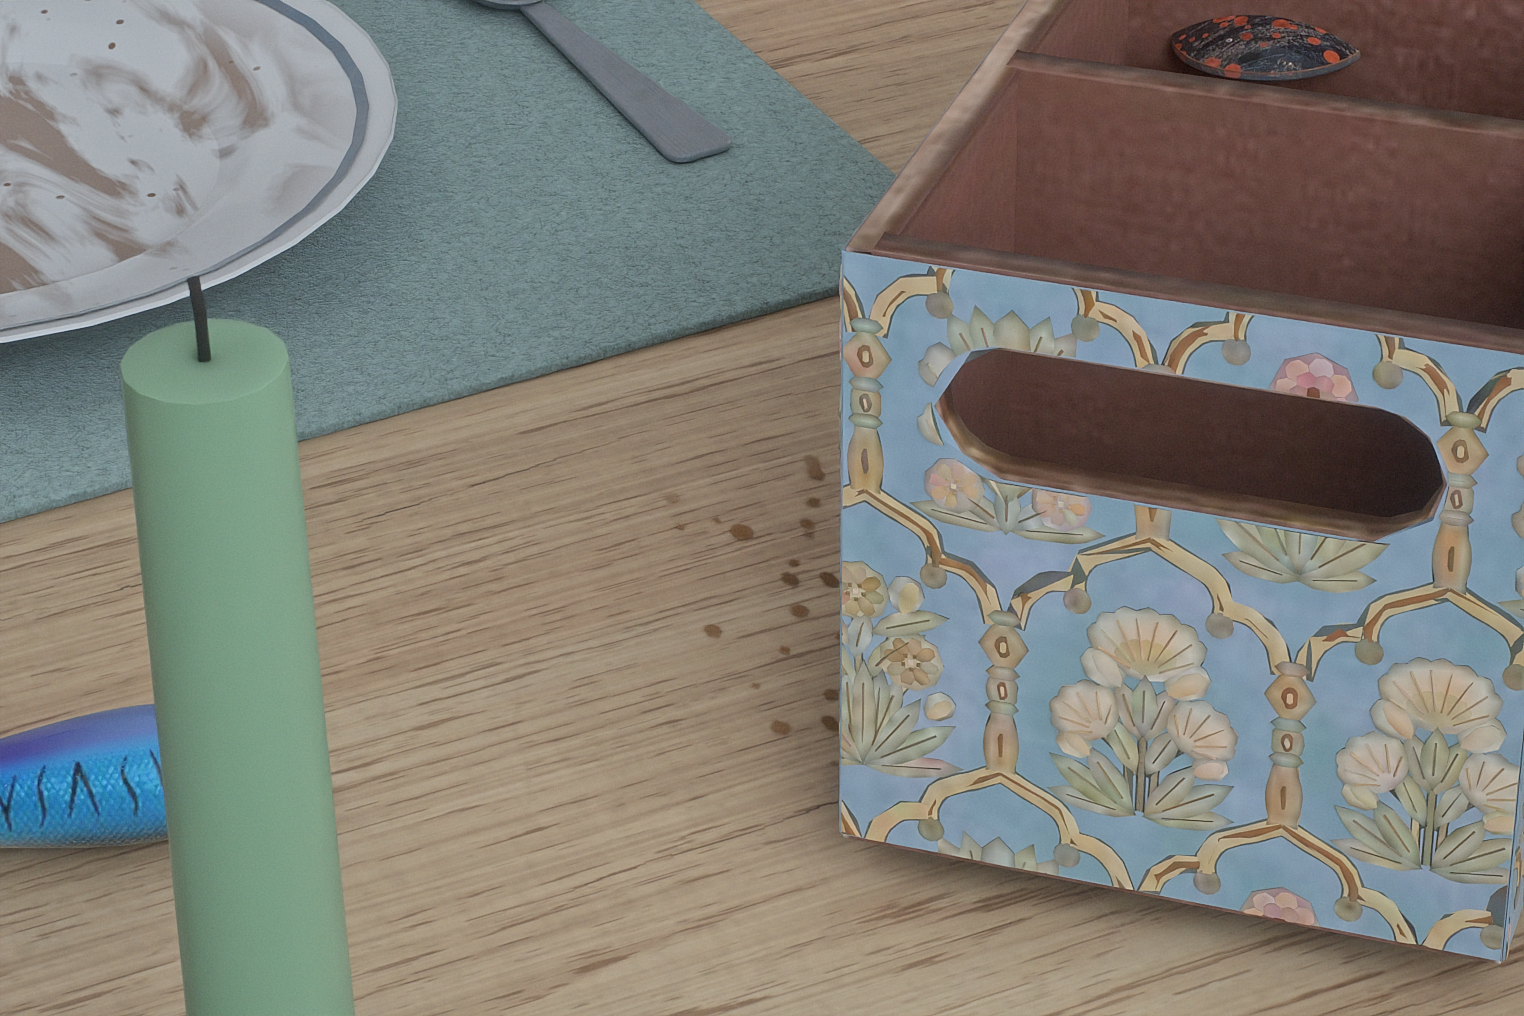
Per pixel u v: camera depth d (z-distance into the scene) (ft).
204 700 1.648
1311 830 2.518
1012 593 2.509
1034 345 2.425
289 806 1.681
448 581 2.947
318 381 3.156
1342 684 2.464
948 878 2.657
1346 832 2.511
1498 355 2.333
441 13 3.667
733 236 3.329
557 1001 2.563
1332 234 2.631
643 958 2.596
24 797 2.640
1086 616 2.500
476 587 2.940
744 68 3.570
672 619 2.903
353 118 3.392
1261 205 2.637
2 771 2.642
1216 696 2.496
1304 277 2.651
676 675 2.847
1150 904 2.631
